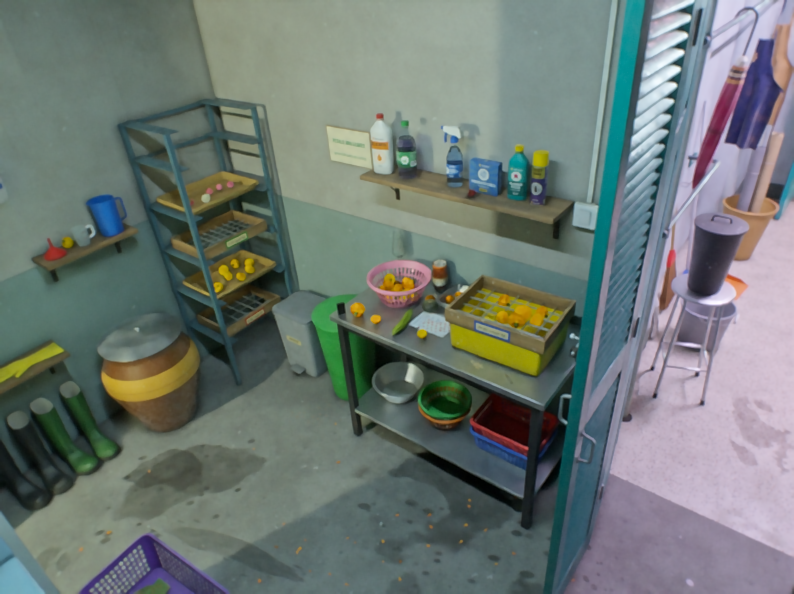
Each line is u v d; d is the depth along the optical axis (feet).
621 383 6.062
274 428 10.057
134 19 8.826
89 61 8.489
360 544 8.031
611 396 5.871
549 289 7.824
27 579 4.978
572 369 7.108
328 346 9.751
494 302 7.999
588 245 7.140
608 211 3.864
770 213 12.870
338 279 10.708
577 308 7.689
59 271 9.044
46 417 9.074
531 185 6.808
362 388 10.366
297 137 9.518
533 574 7.497
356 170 9.035
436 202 8.335
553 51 6.252
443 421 8.608
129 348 9.106
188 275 11.039
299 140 9.524
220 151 10.667
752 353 10.936
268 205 10.953
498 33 6.537
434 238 8.704
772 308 12.119
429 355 7.466
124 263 9.898
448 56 7.072
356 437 9.755
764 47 11.068
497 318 7.139
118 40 8.730
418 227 8.800
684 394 10.124
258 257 11.403
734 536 7.762
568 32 6.059
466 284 8.741
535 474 7.446
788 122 15.563
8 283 8.491
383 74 7.814
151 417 9.678
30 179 8.323
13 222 8.311
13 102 7.861
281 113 9.476
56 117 8.356
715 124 8.744
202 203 9.783
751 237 13.322
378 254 9.665
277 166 10.221
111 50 8.692
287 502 8.712
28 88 7.956
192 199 9.736
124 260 9.881
